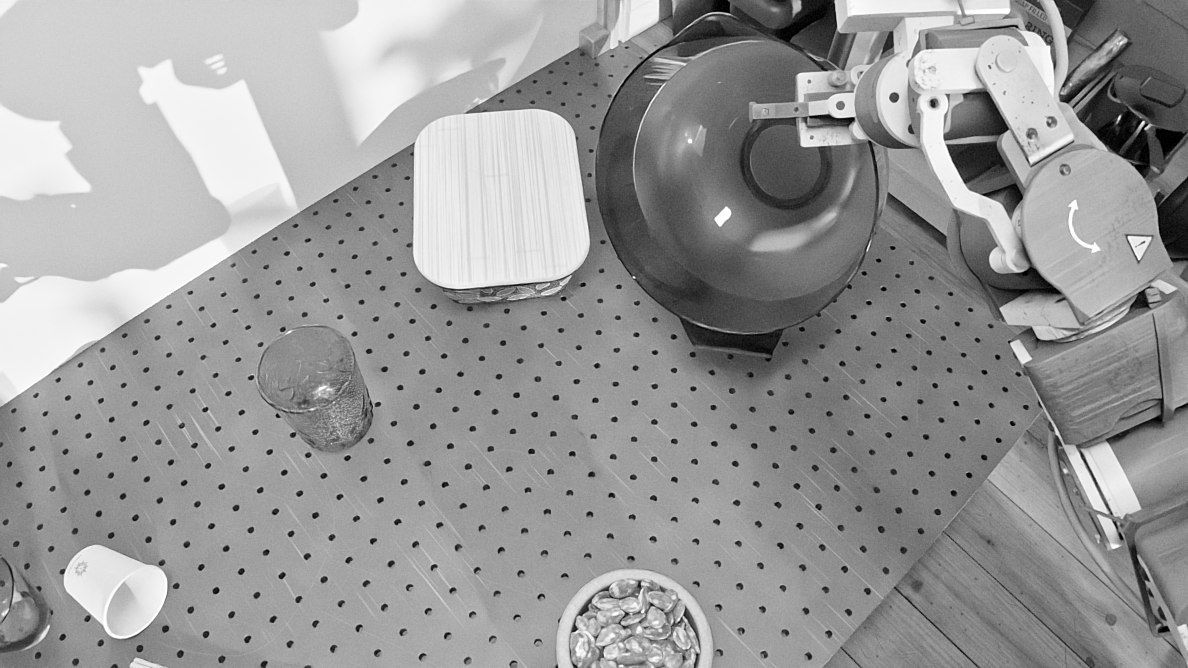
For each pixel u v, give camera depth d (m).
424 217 0.724
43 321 0.672
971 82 0.334
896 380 0.733
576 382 0.734
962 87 0.334
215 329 0.744
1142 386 0.340
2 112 0.526
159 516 0.650
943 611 1.333
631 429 0.703
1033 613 1.332
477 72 0.863
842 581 0.637
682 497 0.672
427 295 0.769
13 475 0.662
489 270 0.695
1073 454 0.370
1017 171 0.329
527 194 0.740
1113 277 0.326
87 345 0.728
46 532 0.638
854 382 0.731
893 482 0.682
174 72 0.609
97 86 0.569
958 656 1.295
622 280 0.783
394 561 0.638
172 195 0.688
